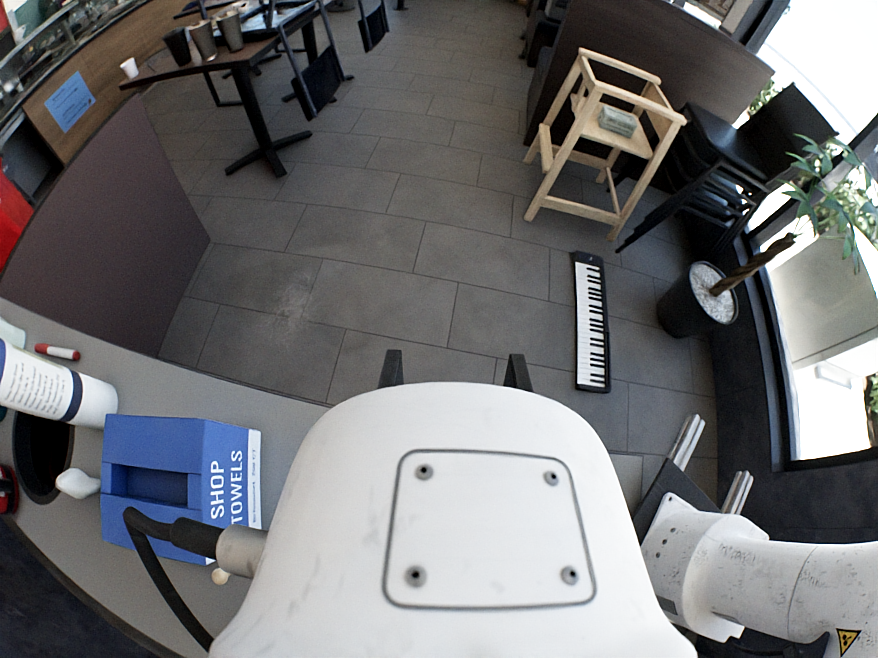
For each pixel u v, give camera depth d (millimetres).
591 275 1429
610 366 1266
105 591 201
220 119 1692
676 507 288
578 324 1337
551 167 1246
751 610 136
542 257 1470
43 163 1298
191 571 240
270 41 801
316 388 1155
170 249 1042
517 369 87
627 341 1361
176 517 180
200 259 1292
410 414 55
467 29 2509
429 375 1218
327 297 1289
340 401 1149
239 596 241
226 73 1903
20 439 242
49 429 481
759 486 920
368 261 1368
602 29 1028
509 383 92
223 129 1650
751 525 218
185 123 1674
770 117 869
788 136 785
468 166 1648
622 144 1099
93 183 554
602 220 1447
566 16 1019
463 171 1629
